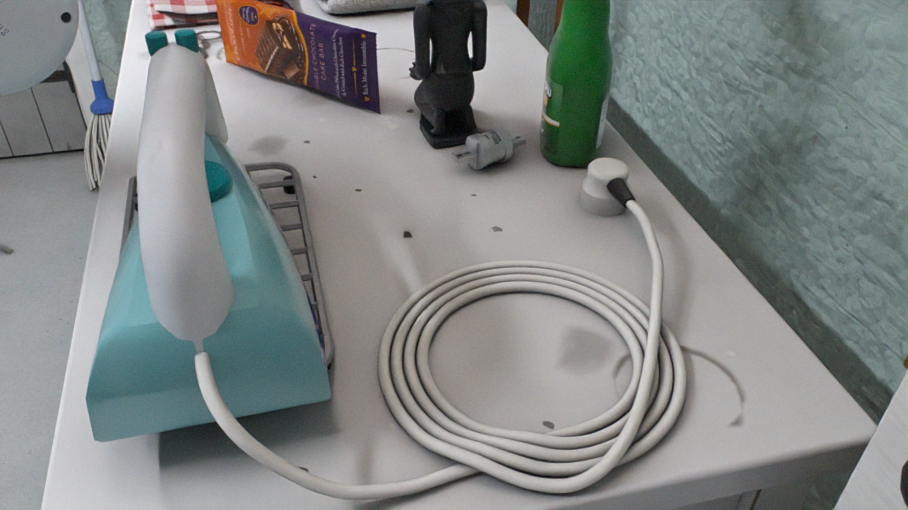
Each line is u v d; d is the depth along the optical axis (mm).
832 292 606
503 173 640
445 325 493
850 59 554
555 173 641
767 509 488
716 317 502
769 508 488
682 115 783
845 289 592
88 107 2277
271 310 370
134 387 366
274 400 394
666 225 583
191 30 451
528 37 868
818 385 457
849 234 580
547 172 642
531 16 1158
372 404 440
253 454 357
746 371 465
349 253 551
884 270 553
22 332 1751
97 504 389
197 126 380
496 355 472
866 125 549
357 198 608
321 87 731
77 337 482
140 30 866
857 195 566
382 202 604
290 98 742
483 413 436
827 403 446
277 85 764
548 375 460
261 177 630
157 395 372
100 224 576
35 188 2214
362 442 419
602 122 630
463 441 406
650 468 409
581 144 630
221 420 352
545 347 478
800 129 619
